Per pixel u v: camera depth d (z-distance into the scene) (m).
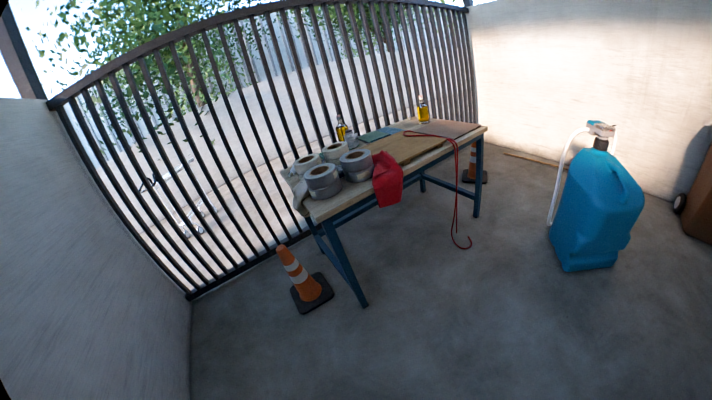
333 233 0.849
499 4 1.516
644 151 0.984
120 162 0.818
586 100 1.329
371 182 0.883
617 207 0.624
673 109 0.640
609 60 0.959
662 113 0.734
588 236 0.768
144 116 0.830
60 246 0.401
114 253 0.758
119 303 0.639
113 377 0.375
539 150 2.068
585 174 0.793
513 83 1.955
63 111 0.482
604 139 0.716
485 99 2.401
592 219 0.726
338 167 1.047
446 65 1.990
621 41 0.788
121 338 0.536
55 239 0.383
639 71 0.775
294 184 1.056
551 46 1.359
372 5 1.334
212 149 1.169
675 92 0.581
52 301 0.281
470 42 2.104
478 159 1.313
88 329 0.387
